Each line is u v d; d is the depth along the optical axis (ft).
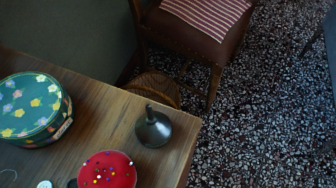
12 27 1.796
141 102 1.240
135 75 4.229
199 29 2.808
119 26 3.354
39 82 1.050
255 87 4.467
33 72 1.067
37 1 1.930
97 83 1.251
